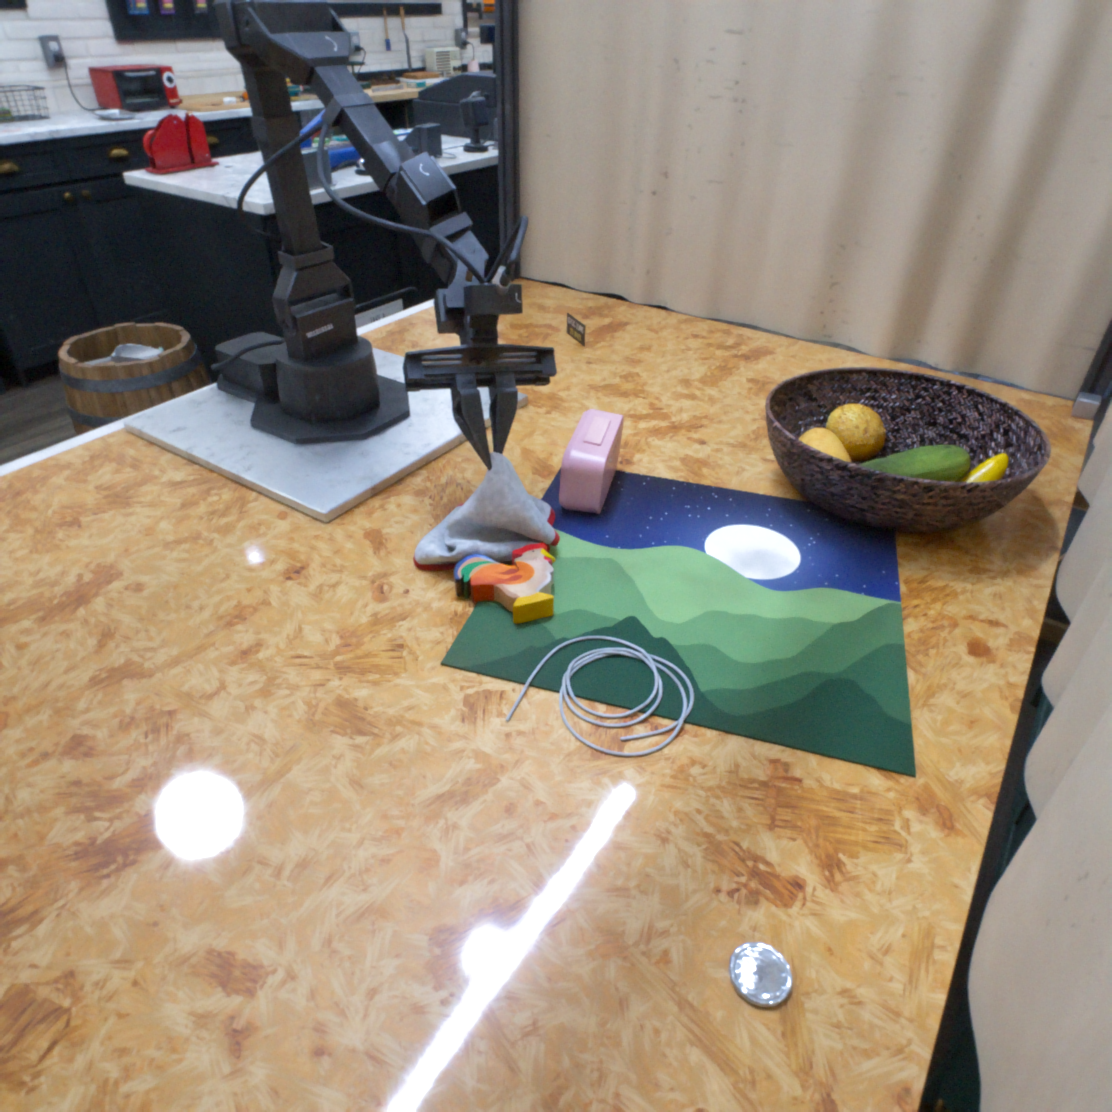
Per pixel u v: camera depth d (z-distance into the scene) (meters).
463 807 0.555
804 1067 0.423
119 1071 0.417
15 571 0.771
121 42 3.486
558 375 1.184
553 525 0.846
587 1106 0.407
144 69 3.334
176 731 0.608
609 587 0.759
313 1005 0.446
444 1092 0.411
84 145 3.090
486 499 0.763
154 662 0.670
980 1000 0.438
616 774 0.581
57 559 0.788
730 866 0.521
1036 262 1.098
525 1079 0.417
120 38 3.449
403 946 0.474
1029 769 0.578
